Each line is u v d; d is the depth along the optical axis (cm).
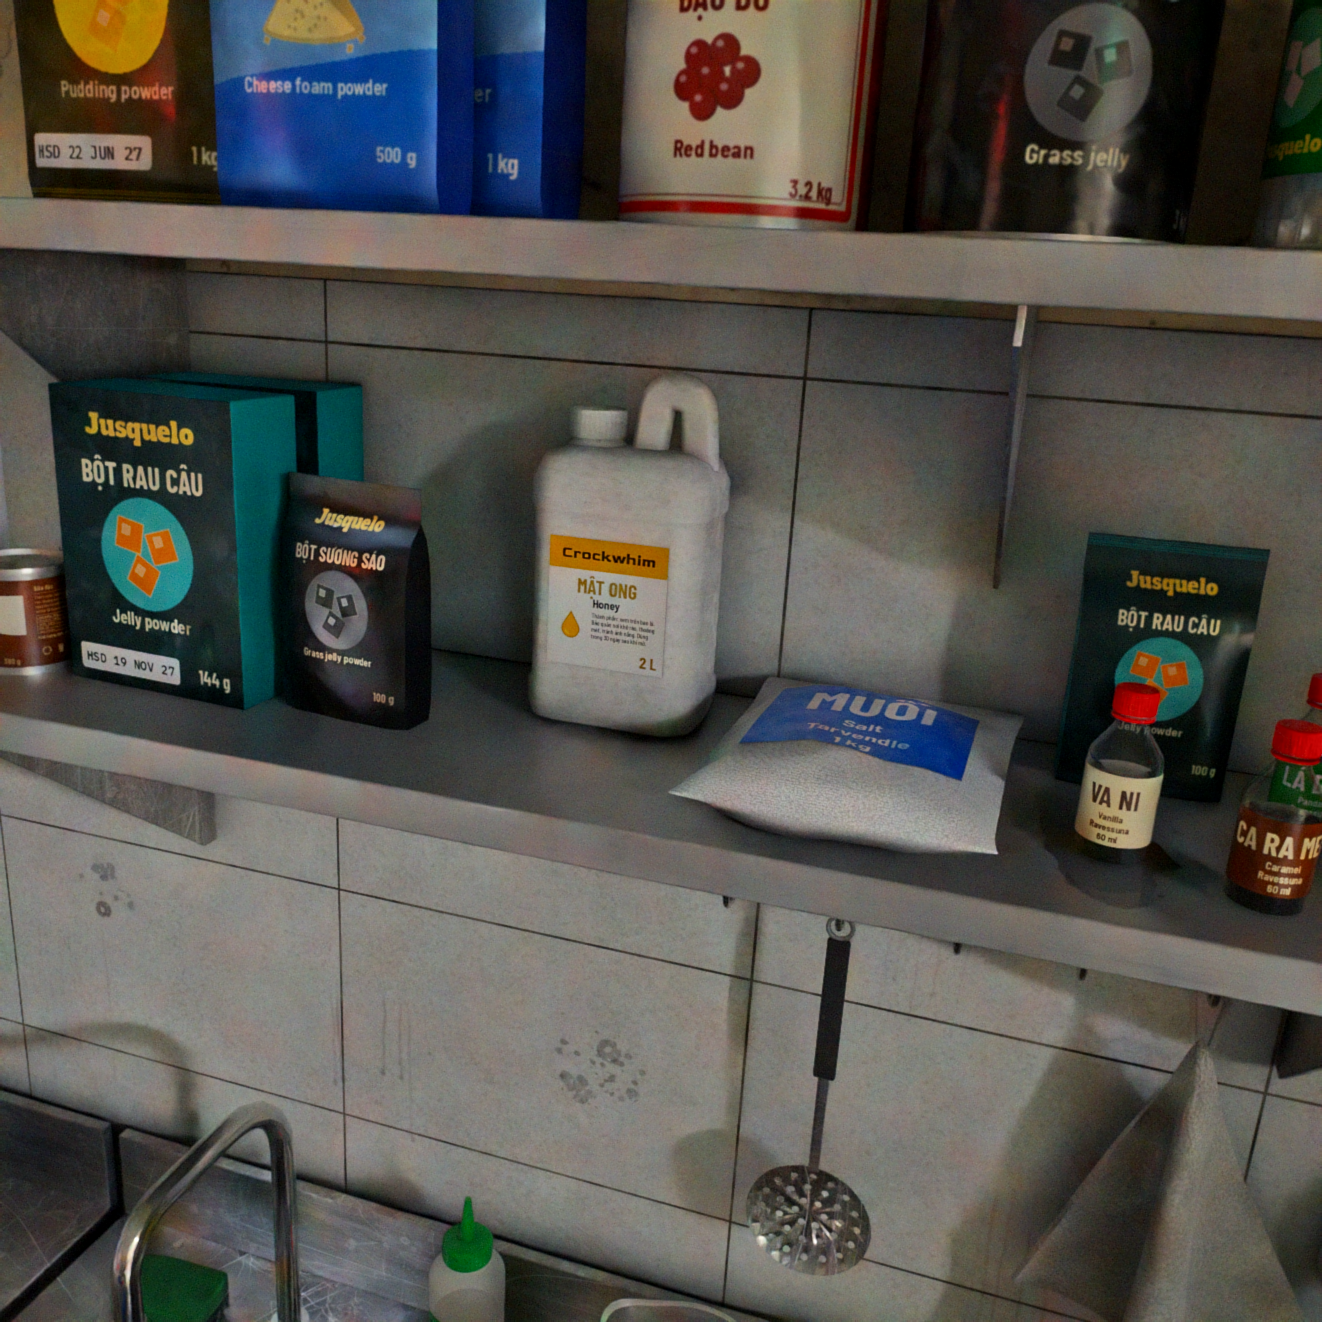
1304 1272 96.0
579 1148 115.2
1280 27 75.6
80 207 73.4
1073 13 61.0
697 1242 113.8
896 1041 101.8
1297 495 81.8
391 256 68.0
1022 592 89.1
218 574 86.6
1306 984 62.8
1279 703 85.6
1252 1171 95.2
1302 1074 85.6
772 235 61.3
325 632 86.5
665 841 72.3
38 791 124.9
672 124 69.8
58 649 95.0
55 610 94.2
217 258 71.5
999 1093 100.2
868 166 73.0
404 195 71.6
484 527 101.3
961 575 90.1
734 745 76.3
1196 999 86.2
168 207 71.5
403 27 68.9
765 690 91.3
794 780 71.0
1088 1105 98.0
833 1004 95.0
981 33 63.4
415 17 68.8
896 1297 108.5
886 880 68.7
